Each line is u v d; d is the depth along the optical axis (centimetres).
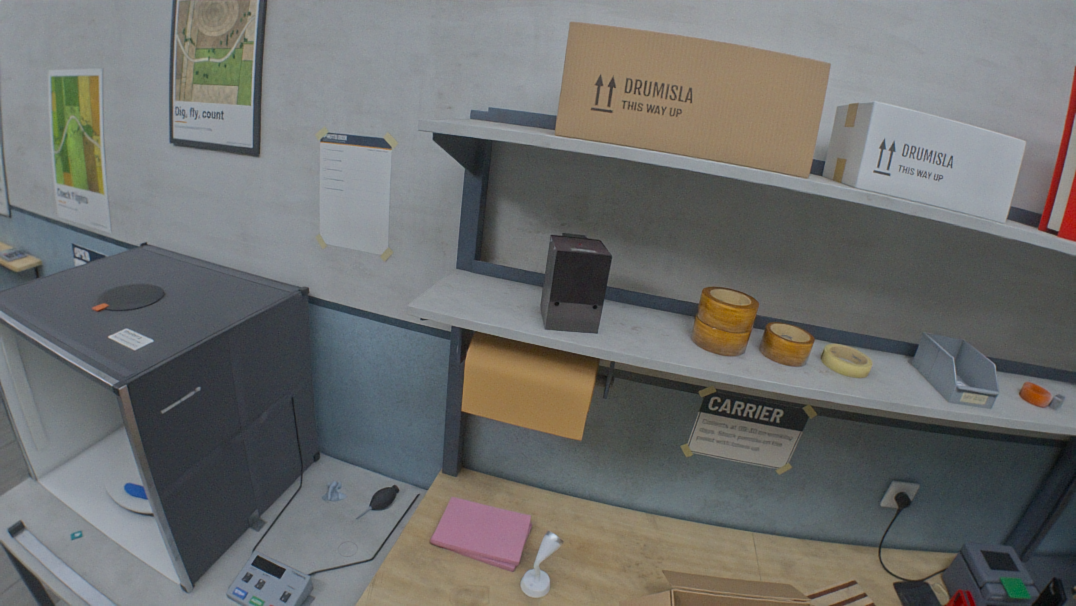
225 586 92.5
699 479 116.1
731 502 115.8
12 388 94.5
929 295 91.5
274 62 113.9
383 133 111.8
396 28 104.5
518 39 99.2
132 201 139.7
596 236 106.4
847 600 92.3
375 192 116.2
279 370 118.2
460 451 126.5
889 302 94.3
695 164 69.8
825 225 94.0
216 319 101.3
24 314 84.2
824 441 105.7
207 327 97.2
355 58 108.6
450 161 109.8
